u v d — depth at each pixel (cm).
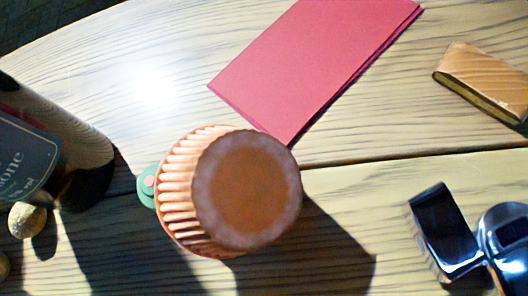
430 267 17.3
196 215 14.0
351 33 21.2
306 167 21.2
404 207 17.9
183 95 24.5
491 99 16.8
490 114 17.8
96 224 24.7
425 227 16.4
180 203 15.2
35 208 24.5
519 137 17.2
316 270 19.7
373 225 19.1
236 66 23.3
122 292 23.1
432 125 19.0
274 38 22.9
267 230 15.1
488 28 18.8
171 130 24.2
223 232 14.4
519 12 18.4
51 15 149.8
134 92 25.9
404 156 19.5
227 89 23.1
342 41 21.3
